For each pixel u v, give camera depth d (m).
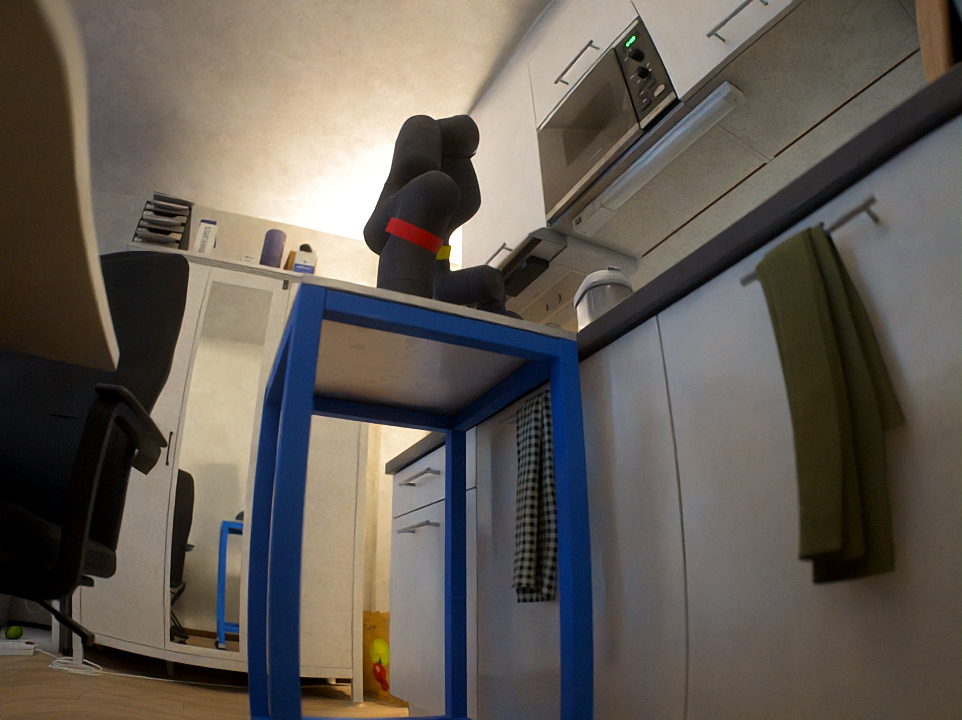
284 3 1.820
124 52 1.821
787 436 0.571
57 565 0.513
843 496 0.424
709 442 0.682
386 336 0.896
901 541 0.397
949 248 0.377
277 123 2.519
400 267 1.039
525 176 1.844
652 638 0.694
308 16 1.917
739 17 0.951
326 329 0.870
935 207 0.390
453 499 1.187
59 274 0.414
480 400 1.137
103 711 1.076
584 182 1.494
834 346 0.473
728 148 1.298
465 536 1.169
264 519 1.003
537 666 0.916
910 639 0.355
